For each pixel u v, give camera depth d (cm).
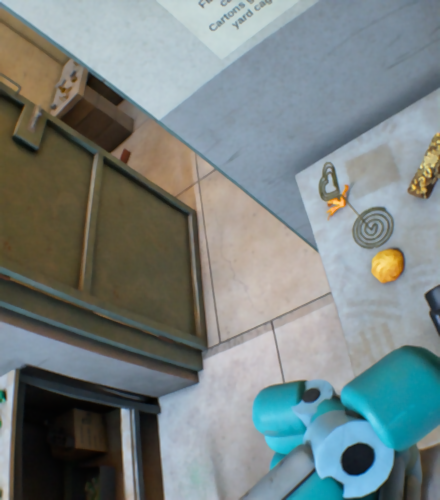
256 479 154.1
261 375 174.1
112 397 182.2
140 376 178.3
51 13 55.5
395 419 9.2
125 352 166.5
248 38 64.1
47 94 339.7
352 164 79.5
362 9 61.2
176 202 233.6
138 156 323.1
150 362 175.0
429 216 64.9
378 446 9.2
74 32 58.9
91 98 320.3
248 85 71.7
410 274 63.3
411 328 59.8
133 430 183.4
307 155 87.1
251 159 86.2
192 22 60.6
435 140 65.8
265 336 181.2
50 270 148.8
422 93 76.2
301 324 172.3
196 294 211.9
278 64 68.8
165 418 197.6
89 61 63.5
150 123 334.3
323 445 9.3
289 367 167.3
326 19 62.4
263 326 184.1
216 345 197.7
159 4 57.5
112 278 173.5
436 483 112.9
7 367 157.8
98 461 187.4
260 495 9.4
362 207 74.2
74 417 182.8
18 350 145.5
